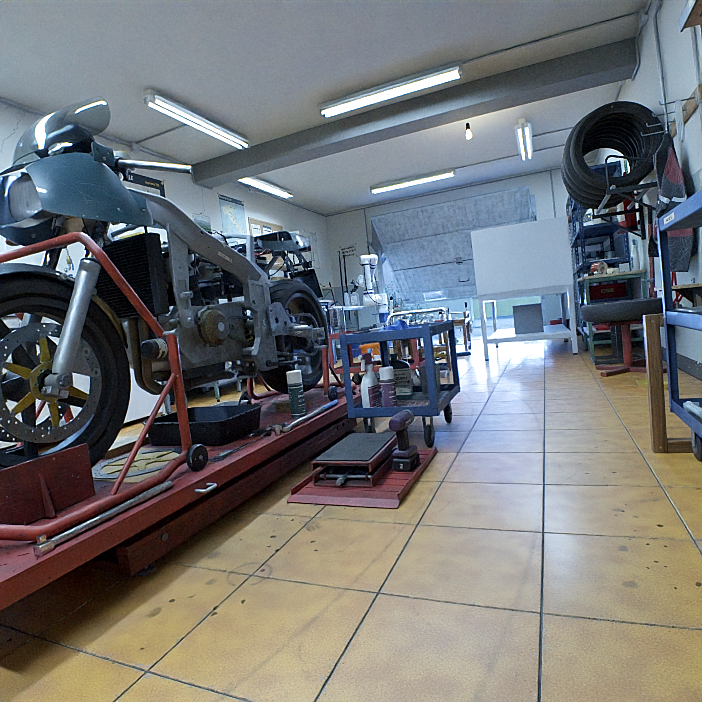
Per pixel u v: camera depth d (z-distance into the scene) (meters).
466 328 6.413
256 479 1.655
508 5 2.878
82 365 1.259
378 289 7.921
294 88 3.664
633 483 1.401
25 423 1.196
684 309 1.441
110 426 1.382
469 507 1.382
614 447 1.748
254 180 5.710
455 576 1.030
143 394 3.504
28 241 1.438
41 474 1.115
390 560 1.132
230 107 3.852
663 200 2.659
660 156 2.647
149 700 0.754
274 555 1.222
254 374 2.095
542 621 0.850
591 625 0.816
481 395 3.078
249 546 1.289
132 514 1.085
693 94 2.300
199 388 4.903
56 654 0.892
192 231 1.591
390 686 0.735
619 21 3.150
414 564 1.101
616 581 0.934
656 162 2.657
